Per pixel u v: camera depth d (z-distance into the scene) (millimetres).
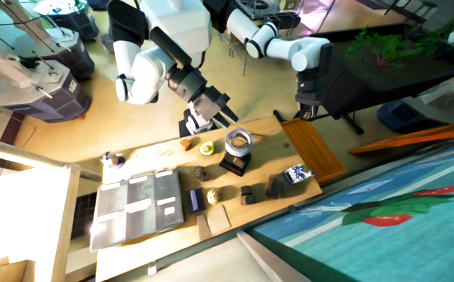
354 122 2027
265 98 2253
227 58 2733
